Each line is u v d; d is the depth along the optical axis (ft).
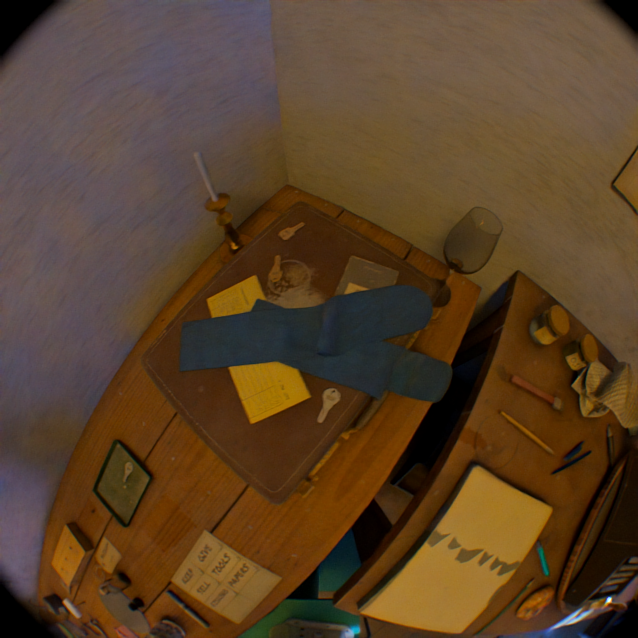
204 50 0.734
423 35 0.644
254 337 1.238
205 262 1.825
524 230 1.227
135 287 1.373
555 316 1.093
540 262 1.298
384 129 1.275
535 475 0.963
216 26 0.645
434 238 1.782
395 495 2.746
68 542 0.740
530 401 1.130
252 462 1.038
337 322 1.248
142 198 1.091
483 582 0.680
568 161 0.724
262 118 1.441
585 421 1.050
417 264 1.834
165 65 0.649
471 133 0.987
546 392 1.144
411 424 1.413
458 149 1.115
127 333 1.473
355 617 1.150
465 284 1.780
